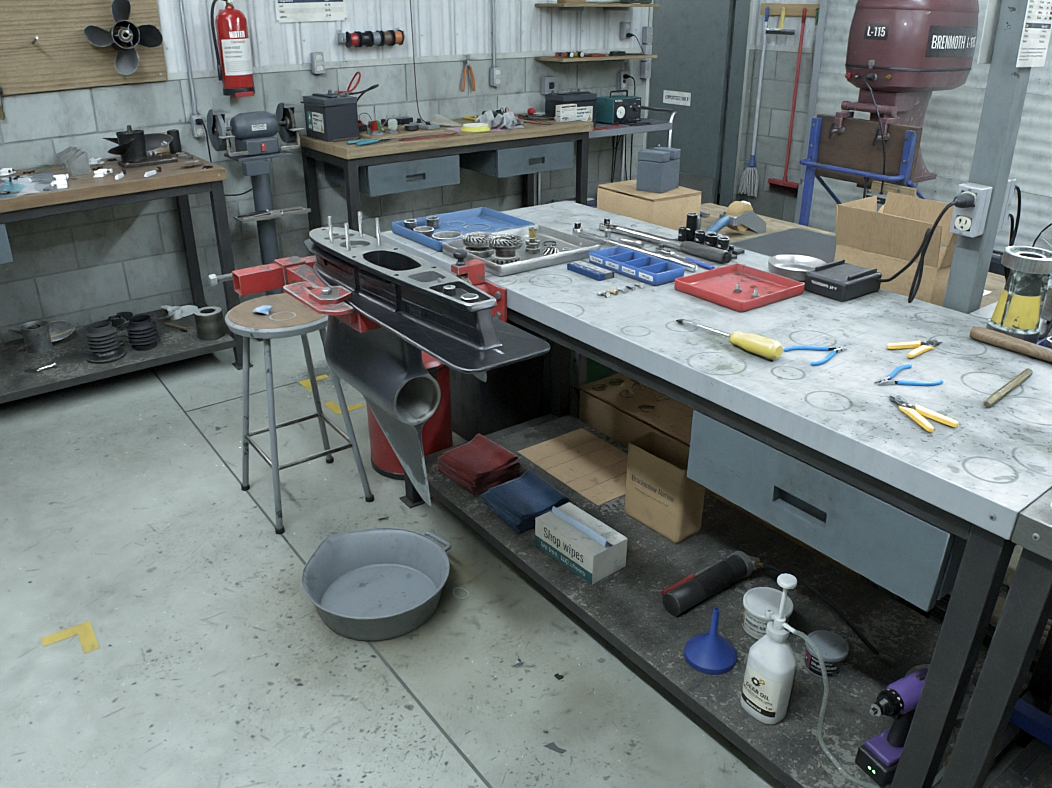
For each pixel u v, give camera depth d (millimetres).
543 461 2690
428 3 4390
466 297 1469
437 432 2830
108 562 2426
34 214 3024
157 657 2066
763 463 1434
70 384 3321
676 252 2160
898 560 1254
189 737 1833
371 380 1772
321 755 1795
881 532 1267
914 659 1853
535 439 2831
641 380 1634
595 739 1838
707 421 1520
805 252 2514
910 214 2112
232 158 3799
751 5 5805
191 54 3784
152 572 2386
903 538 1237
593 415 2982
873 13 3908
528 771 1759
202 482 2847
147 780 1721
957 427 1265
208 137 3962
